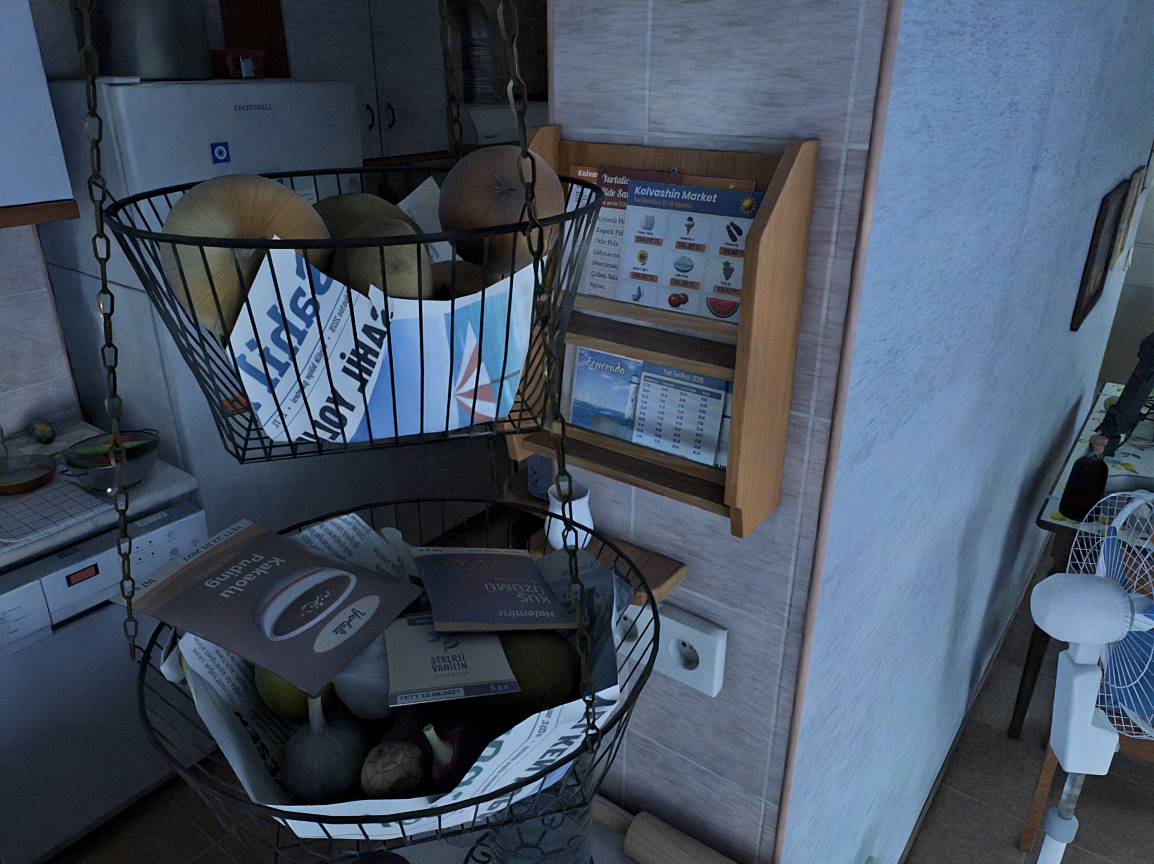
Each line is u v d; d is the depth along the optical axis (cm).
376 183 340.6
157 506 205.5
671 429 88.2
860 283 73.8
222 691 50.4
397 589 53.7
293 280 33.8
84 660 192.5
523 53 390.0
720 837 107.4
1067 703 146.5
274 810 37.7
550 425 35.9
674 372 87.1
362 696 48.6
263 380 36.7
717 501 81.7
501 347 38.7
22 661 180.8
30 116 185.3
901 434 99.8
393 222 38.5
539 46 397.4
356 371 36.3
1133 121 222.5
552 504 96.8
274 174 49.0
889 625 122.3
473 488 346.0
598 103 84.1
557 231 44.1
